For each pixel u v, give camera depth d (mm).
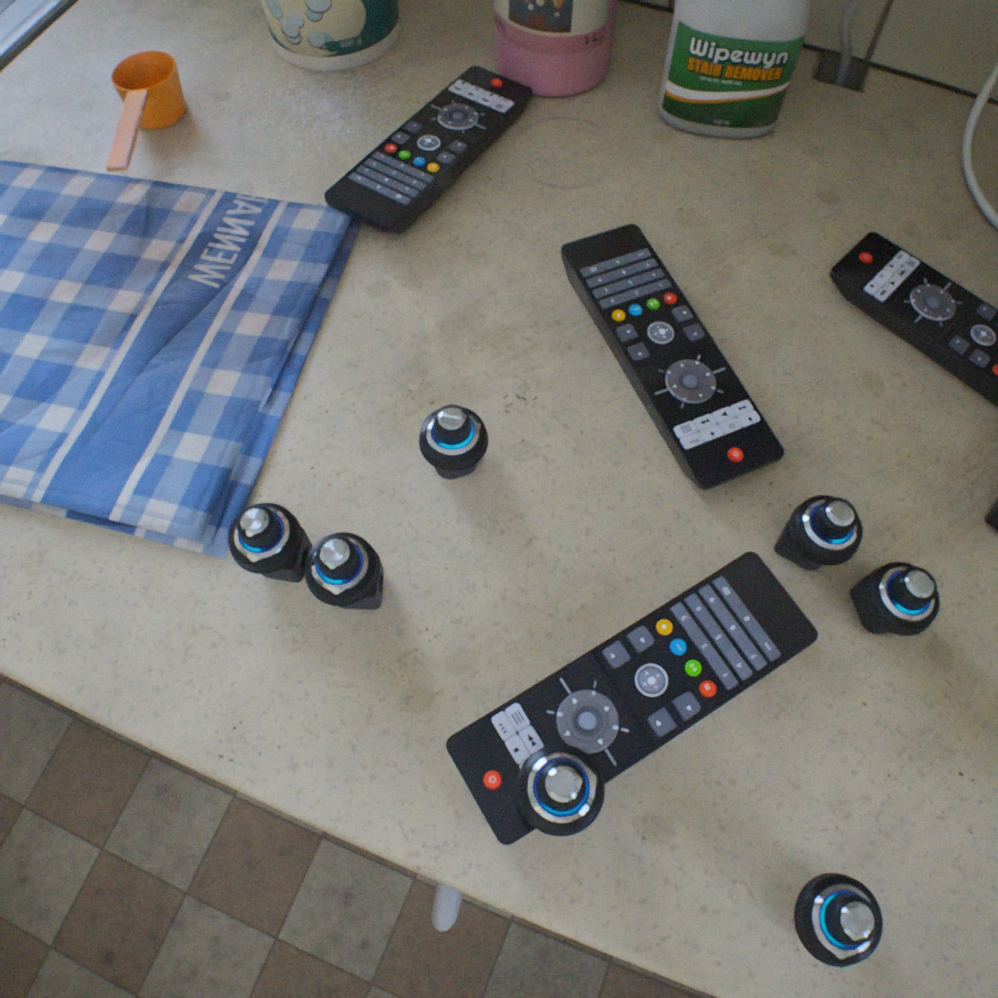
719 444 392
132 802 1178
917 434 414
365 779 335
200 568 378
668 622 349
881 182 502
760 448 392
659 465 405
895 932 307
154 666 357
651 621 350
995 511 382
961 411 421
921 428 416
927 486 400
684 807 330
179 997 1058
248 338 432
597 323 435
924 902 312
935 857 320
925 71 549
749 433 395
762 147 515
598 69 526
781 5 435
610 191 494
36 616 367
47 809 1170
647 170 503
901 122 531
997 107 543
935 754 339
